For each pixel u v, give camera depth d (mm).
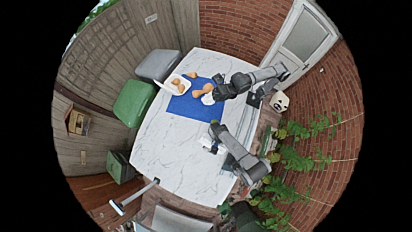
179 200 1113
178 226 710
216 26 997
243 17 689
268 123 1525
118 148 975
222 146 551
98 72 390
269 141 1332
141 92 696
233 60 887
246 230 375
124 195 533
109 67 514
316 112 652
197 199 519
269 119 1550
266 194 941
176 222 751
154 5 426
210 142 546
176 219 783
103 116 636
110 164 644
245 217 638
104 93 580
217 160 619
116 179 590
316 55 444
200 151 637
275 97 1428
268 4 308
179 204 1085
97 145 536
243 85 297
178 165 603
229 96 358
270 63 1270
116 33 331
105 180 463
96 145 517
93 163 396
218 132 429
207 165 608
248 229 378
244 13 618
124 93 696
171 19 903
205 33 1193
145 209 925
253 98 671
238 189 1196
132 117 637
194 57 892
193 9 731
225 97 332
